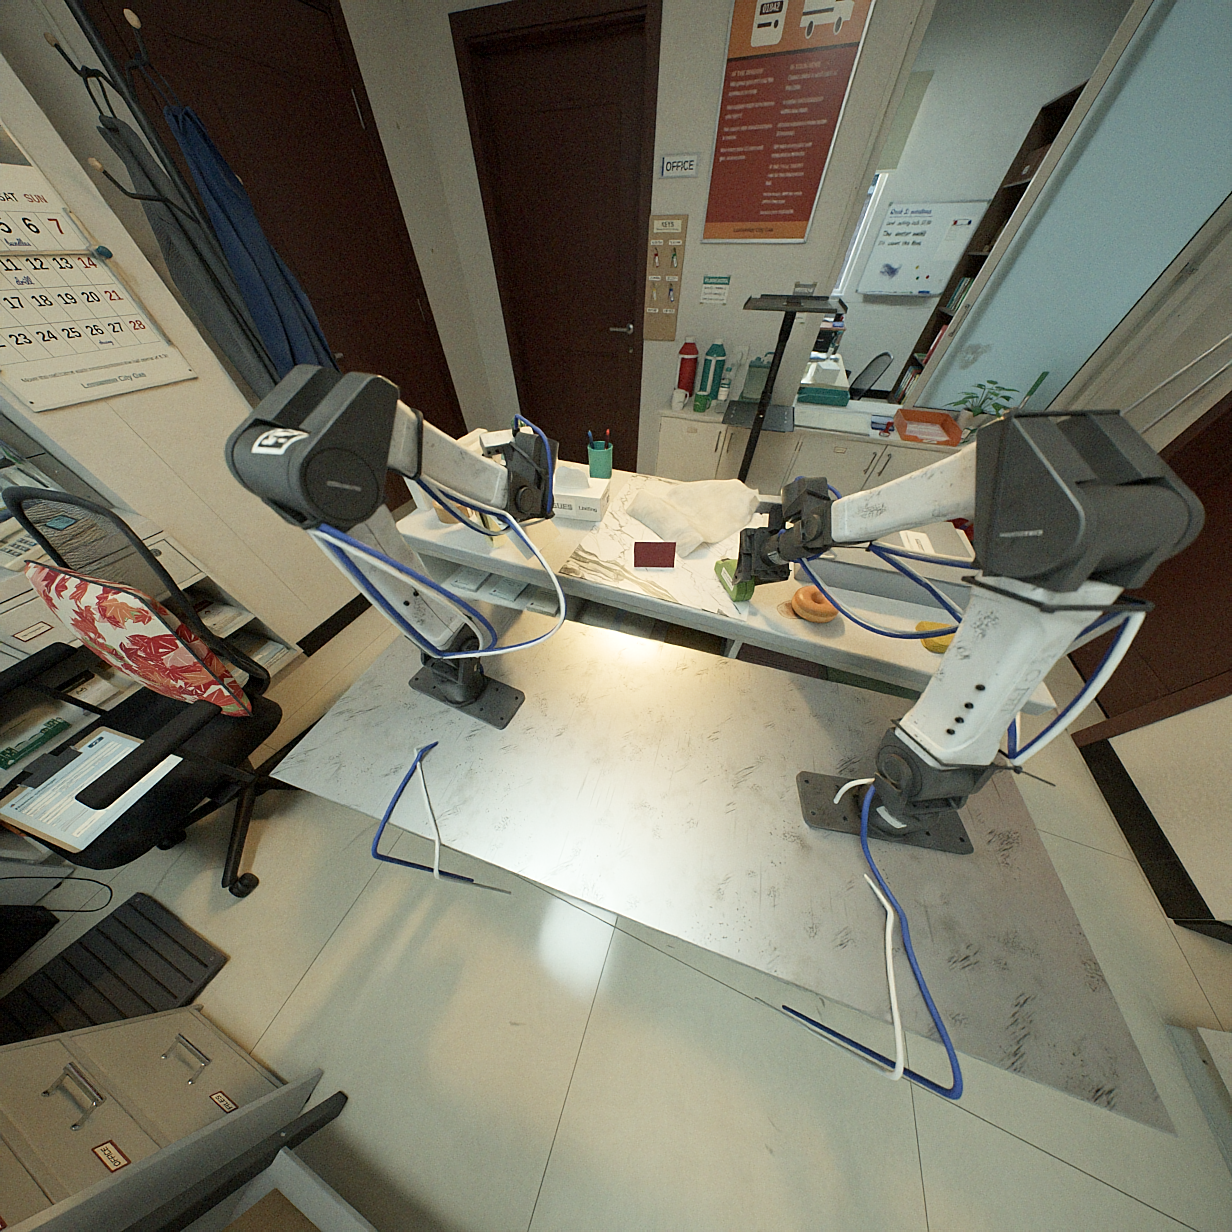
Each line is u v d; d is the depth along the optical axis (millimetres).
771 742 514
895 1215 722
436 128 1840
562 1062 857
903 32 1241
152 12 1055
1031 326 1618
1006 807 455
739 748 508
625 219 1889
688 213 1729
